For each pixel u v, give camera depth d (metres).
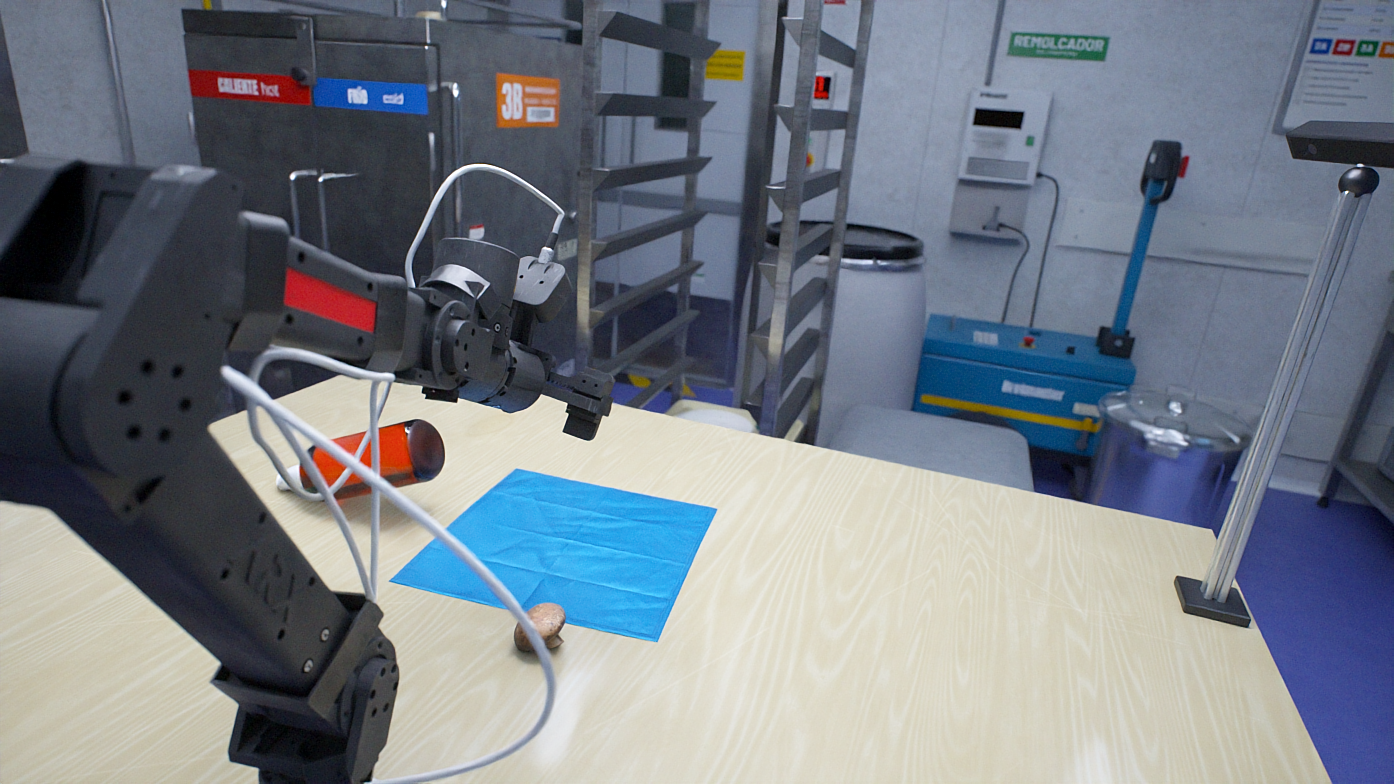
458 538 0.847
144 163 2.495
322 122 1.820
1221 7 2.681
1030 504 1.021
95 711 0.584
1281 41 2.658
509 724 0.604
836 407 2.020
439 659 0.667
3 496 0.291
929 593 0.813
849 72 3.127
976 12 2.921
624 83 3.435
